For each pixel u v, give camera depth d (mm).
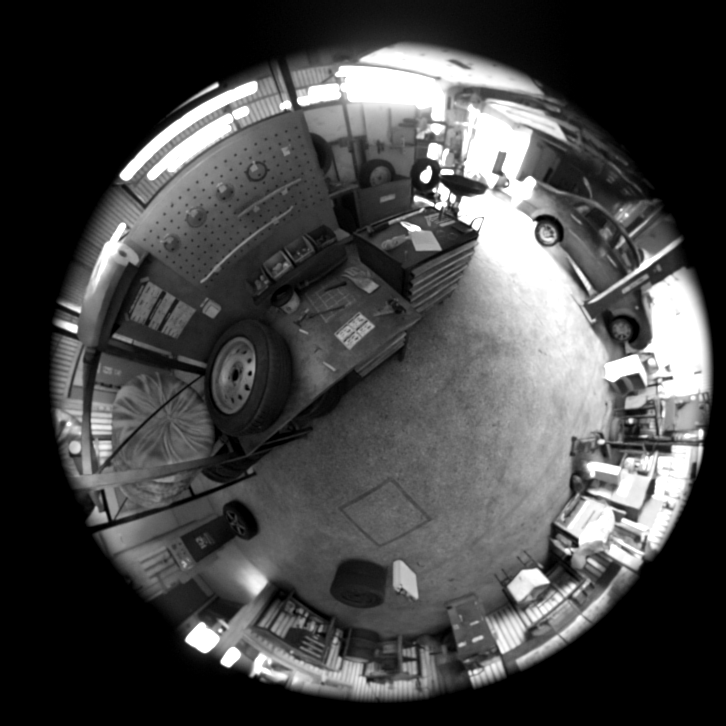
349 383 1320
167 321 329
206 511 1193
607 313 1372
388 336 696
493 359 1425
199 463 369
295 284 790
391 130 678
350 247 1888
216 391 556
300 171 284
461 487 1196
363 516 1201
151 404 289
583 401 1180
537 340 1421
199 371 637
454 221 758
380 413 1408
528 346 1418
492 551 927
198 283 363
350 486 1280
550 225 1292
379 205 1510
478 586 758
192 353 547
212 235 276
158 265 171
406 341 1024
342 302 750
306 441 1396
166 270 212
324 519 1206
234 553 1007
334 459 1346
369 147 890
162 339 345
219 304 525
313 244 582
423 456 1298
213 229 262
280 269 562
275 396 555
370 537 1135
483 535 1017
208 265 349
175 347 433
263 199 290
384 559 1049
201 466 370
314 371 688
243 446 636
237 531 1009
